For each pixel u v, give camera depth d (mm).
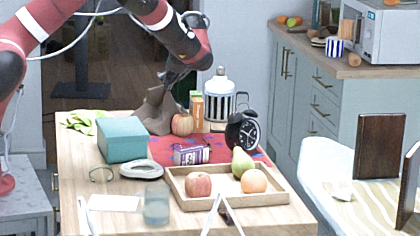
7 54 2020
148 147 2557
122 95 6293
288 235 2065
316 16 4396
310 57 3966
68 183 2251
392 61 3717
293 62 4371
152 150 2530
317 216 4235
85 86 6323
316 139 2786
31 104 4635
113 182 2270
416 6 3751
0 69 1990
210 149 2549
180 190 2146
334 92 3781
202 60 2389
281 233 2059
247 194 2137
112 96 6256
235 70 4816
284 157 4583
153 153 2504
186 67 2427
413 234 2093
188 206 2095
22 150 4697
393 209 2241
